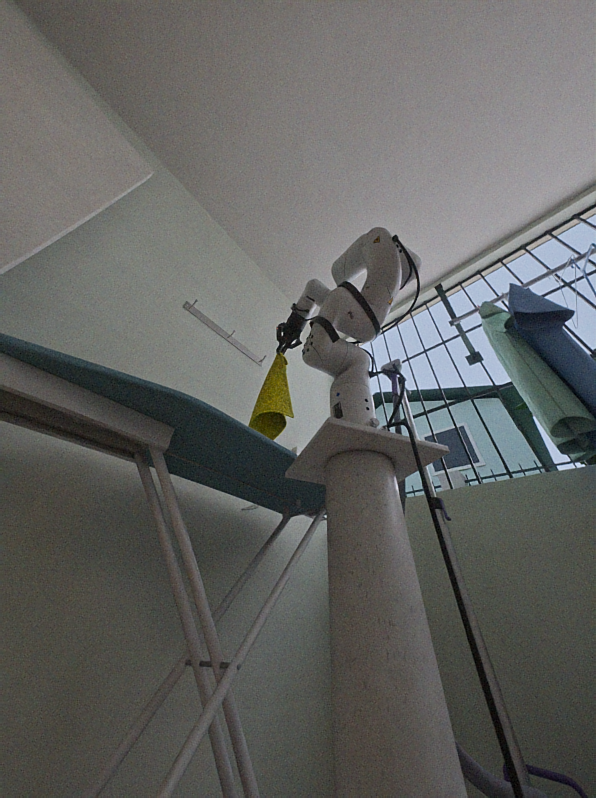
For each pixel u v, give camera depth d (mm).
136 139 1551
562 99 1445
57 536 678
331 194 1712
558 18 1284
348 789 275
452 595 1109
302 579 1174
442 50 1333
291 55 1348
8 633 584
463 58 1349
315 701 1017
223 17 1287
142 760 658
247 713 841
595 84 1416
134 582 749
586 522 994
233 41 1329
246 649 572
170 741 700
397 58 1348
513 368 991
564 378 994
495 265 1964
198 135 1550
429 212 1774
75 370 523
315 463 506
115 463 819
